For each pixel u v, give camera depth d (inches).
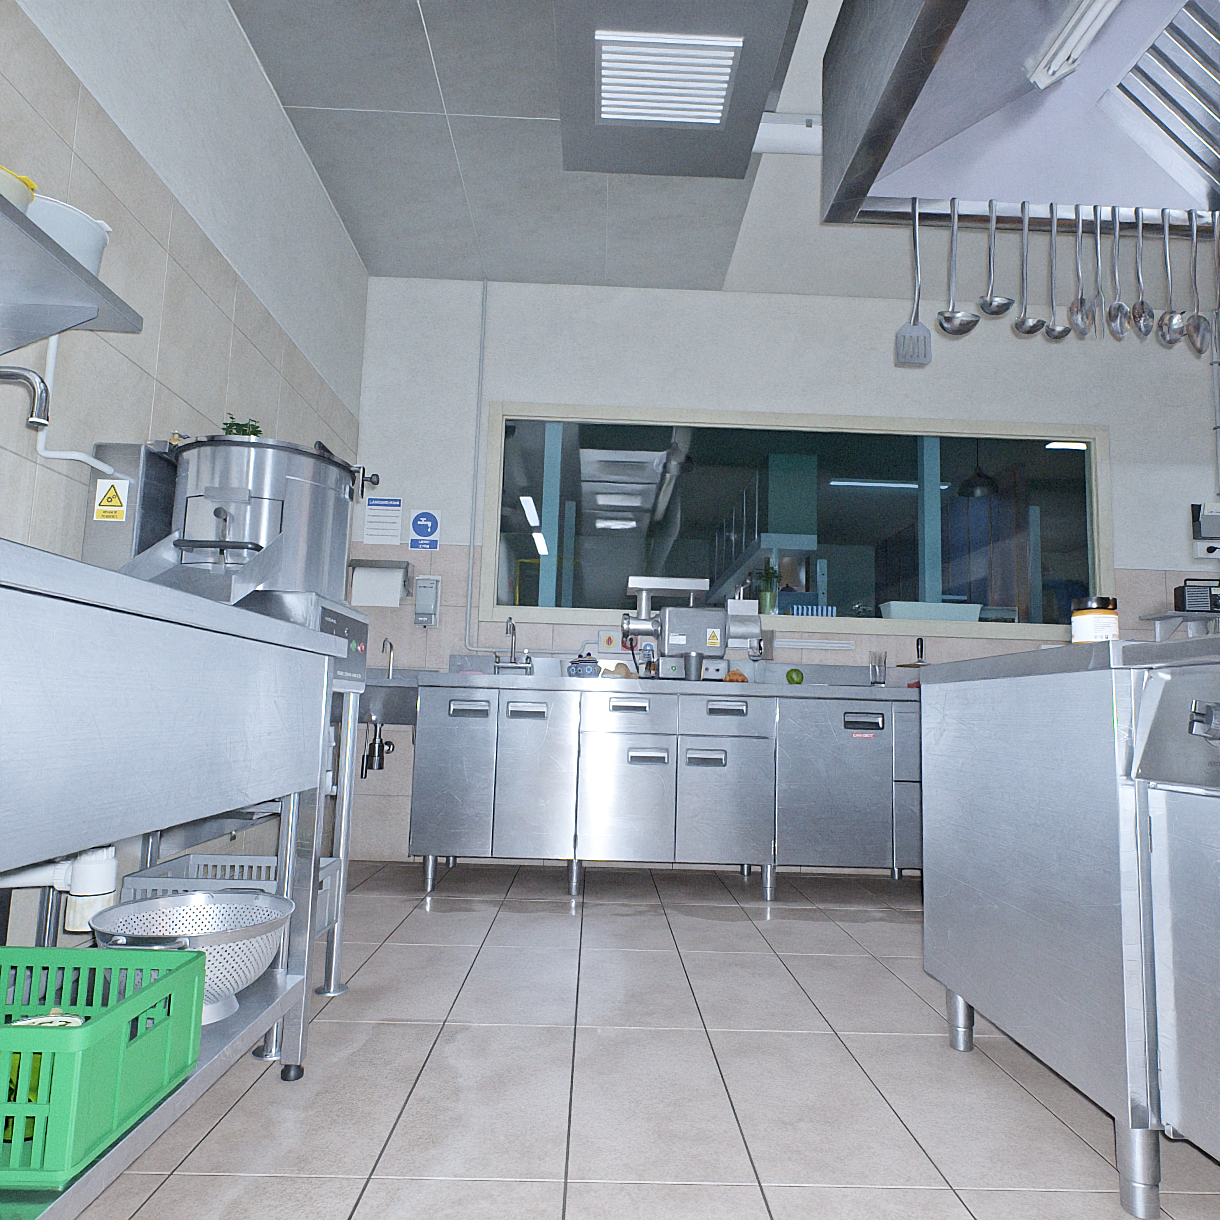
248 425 98.39
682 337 164.12
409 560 157.38
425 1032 72.29
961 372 164.79
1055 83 87.17
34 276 57.04
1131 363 165.92
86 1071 35.68
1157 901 47.29
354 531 158.06
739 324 164.73
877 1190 50.14
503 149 125.34
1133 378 165.57
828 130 87.04
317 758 64.43
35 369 68.72
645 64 88.40
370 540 157.56
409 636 155.75
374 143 124.91
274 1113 57.22
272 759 55.40
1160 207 89.23
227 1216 45.63
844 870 152.93
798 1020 77.98
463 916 112.97
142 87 83.40
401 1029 72.80
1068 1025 53.08
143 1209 46.01
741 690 128.61
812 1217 47.22
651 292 165.02
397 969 89.35
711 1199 48.67
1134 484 163.08
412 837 125.61
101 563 72.07
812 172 128.56
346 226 146.82
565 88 92.92
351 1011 76.69
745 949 101.24
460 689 128.31
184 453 74.16
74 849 34.46
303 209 128.06
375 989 82.84
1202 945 43.72
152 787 40.40
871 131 74.44
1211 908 43.17
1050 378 165.12
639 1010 79.29
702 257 153.17
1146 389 165.38
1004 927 61.66
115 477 72.96
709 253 151.77
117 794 37.44
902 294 164.39
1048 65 86.07
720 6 81.55
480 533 158.64
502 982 86.17
